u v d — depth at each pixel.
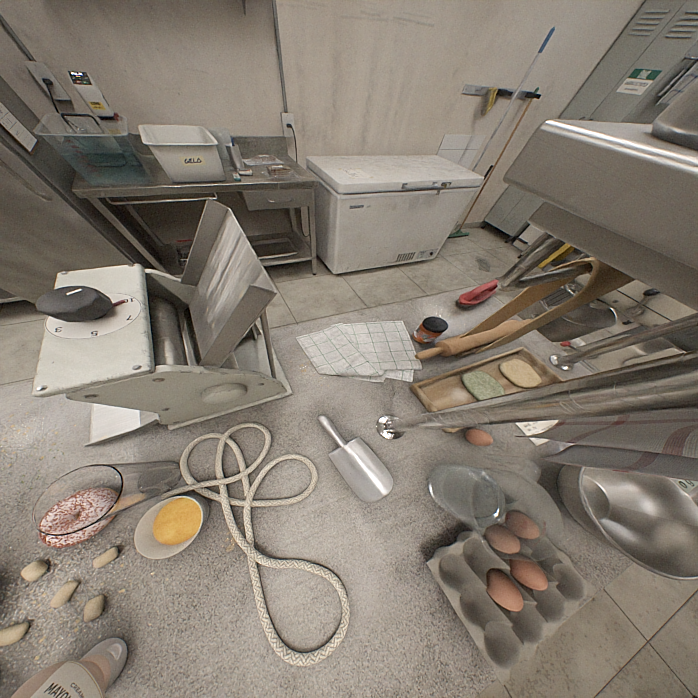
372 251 1.872
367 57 1.250
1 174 0.837
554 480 0.419
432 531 0.359
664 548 0.334
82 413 0.419
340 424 0.447
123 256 1.254
